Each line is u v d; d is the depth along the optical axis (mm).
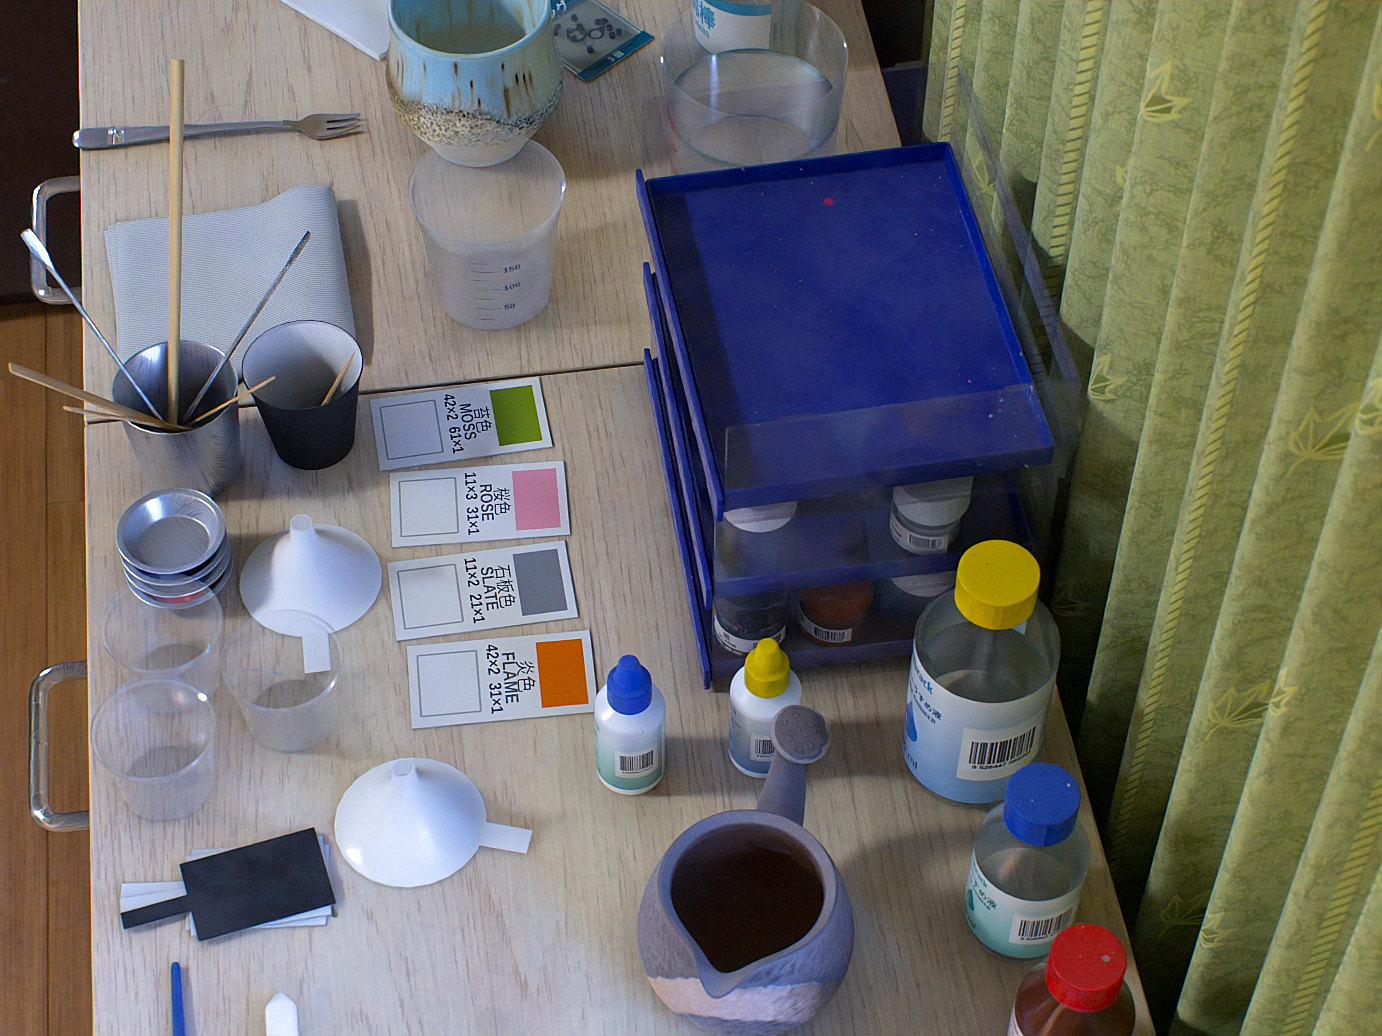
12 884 2056
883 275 1210
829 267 1212
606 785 1192
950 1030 1121
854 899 1160
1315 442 926
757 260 1215
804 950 1071
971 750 1149
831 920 1079
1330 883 950
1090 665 1306
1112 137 1108
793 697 1163
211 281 1375
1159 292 1101
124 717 1215
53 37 2149
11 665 2183
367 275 1387
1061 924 1120
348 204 1419
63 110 2210
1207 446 1012
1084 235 1157
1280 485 943
